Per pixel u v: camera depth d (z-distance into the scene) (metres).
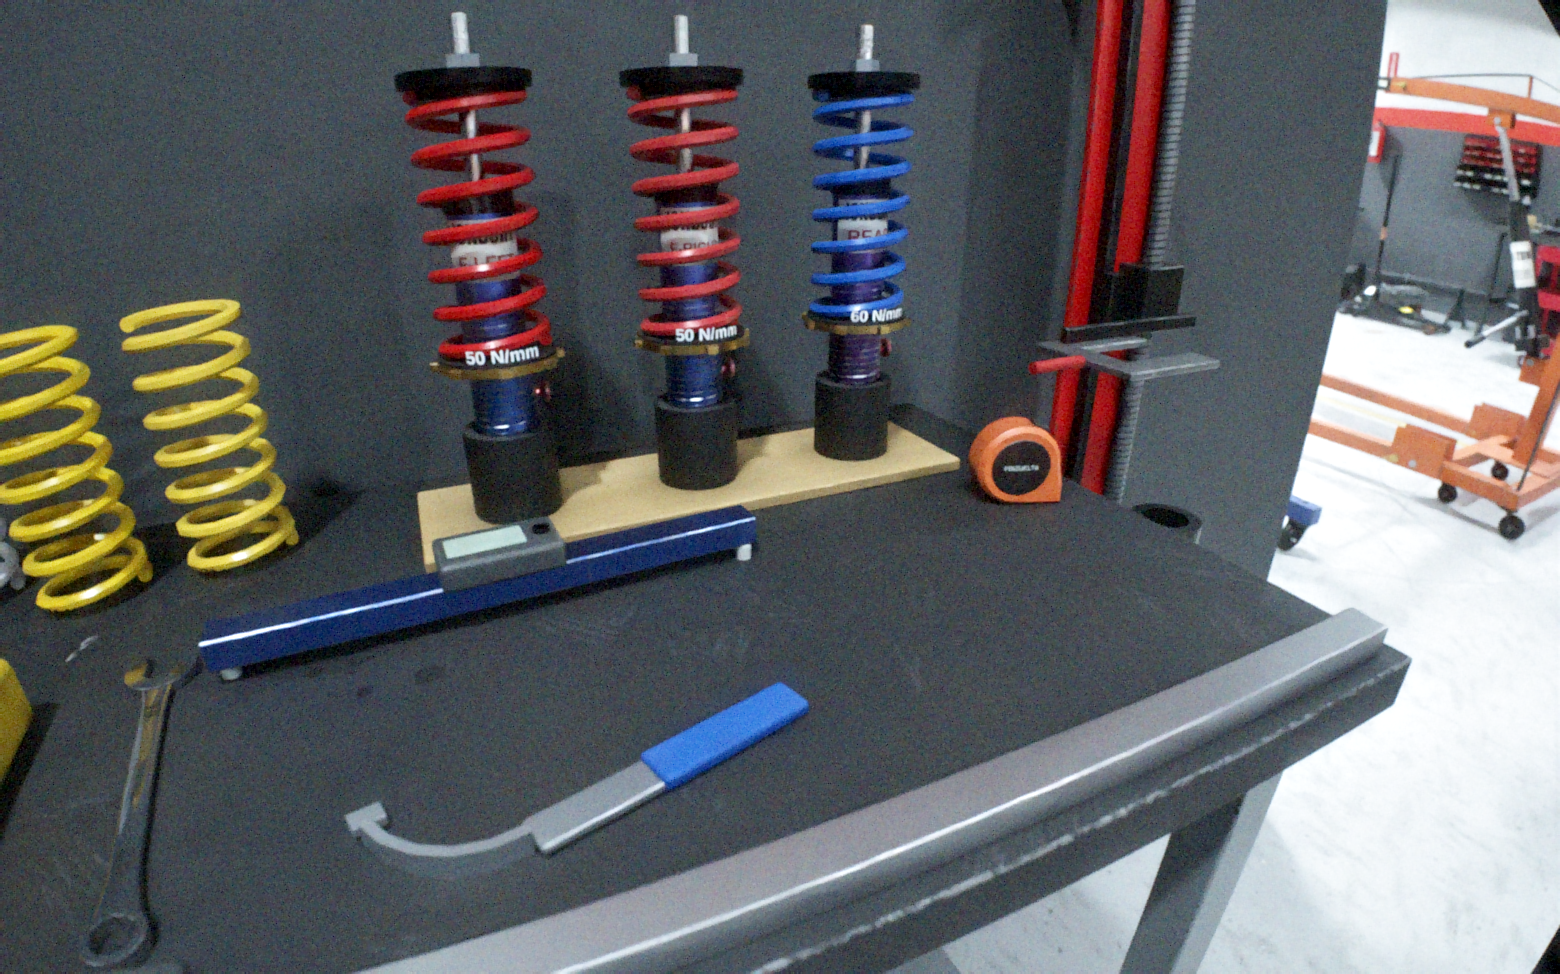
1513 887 1.189
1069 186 0.961
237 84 0.594
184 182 0.605
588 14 0.682
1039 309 1.014
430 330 0.730
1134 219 0.871
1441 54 5.532
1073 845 0.353
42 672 0.460
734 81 0.566
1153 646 0.484
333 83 0.624
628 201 0.759
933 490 0.708
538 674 0.470
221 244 0.633
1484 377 4.291
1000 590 0.550
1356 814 1.415
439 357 0.592
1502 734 1.569
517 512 0.625
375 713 0.436
